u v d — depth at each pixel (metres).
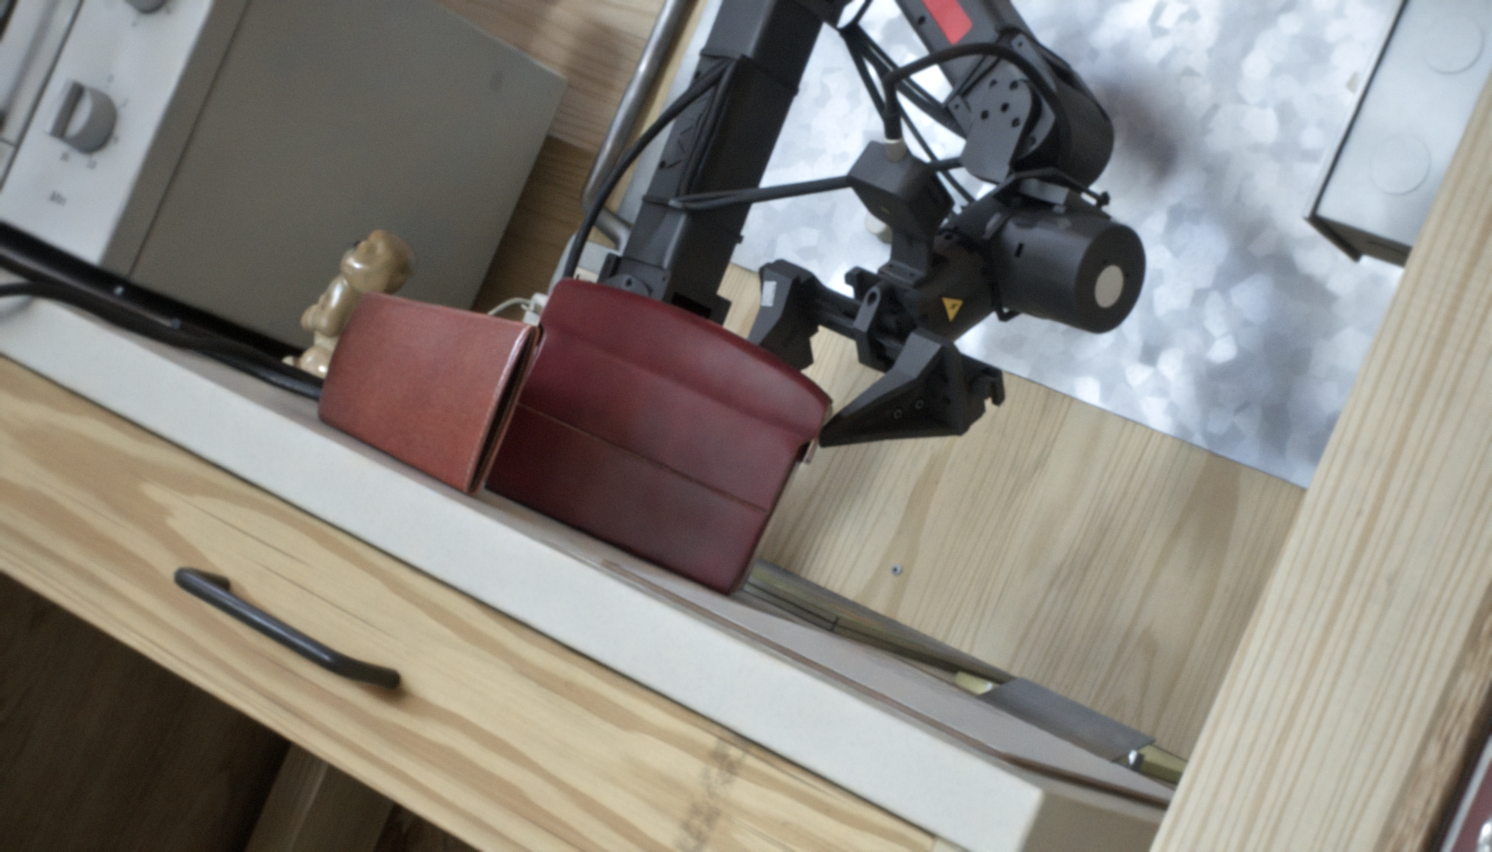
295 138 1.877
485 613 1.300
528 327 1.362
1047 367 1.856
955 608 1.855
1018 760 1.157
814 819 1.188
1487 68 1.023
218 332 1.964
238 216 1.861
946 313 1.552
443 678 1.304
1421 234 1.004
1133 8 1.883
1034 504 1.842
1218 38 1.845
